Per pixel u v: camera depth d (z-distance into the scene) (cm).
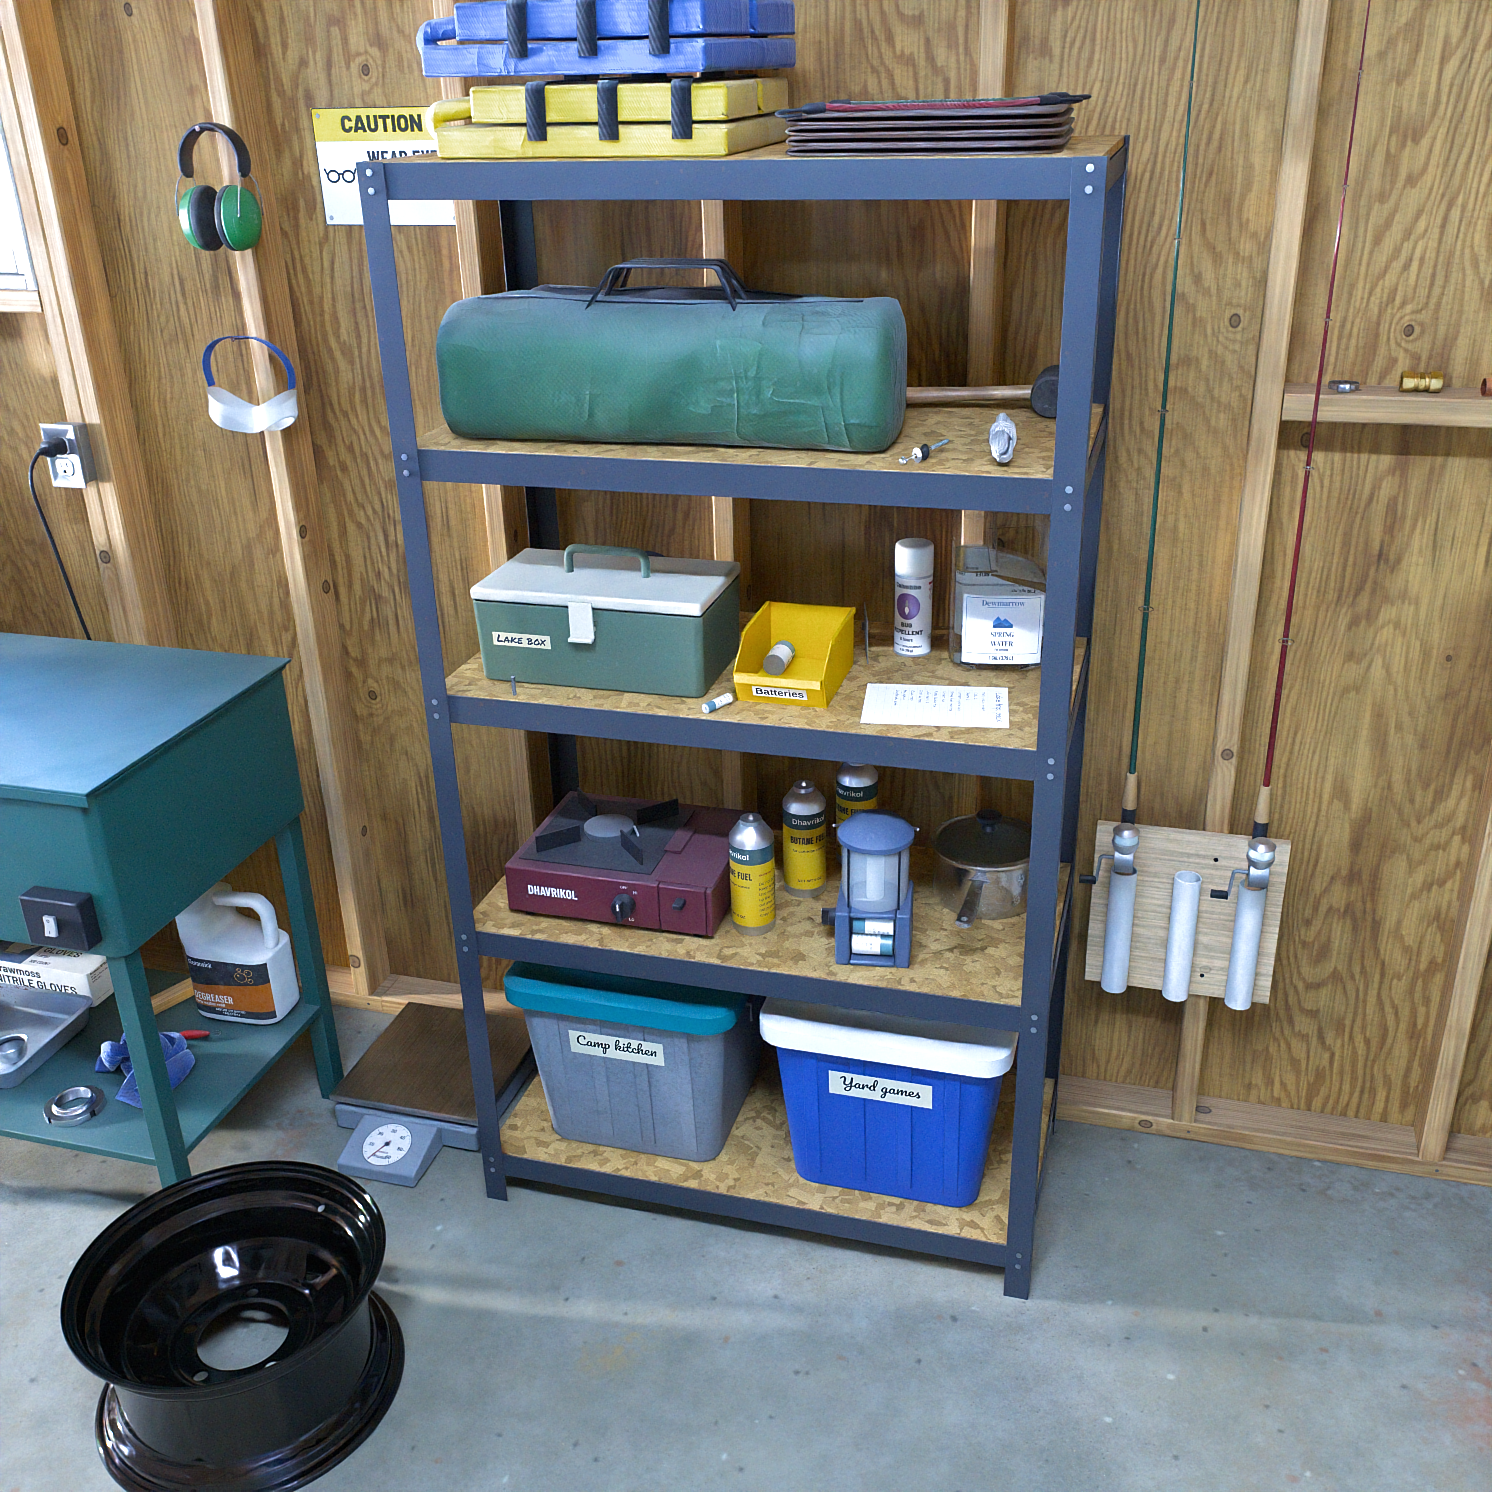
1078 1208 250.0
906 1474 204.0
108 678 241.6
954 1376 218.9
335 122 240.4
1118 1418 211.5
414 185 185.8
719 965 222.2
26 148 248.2
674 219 231.9
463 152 186.1
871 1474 204.2
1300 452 220.4
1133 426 225.5
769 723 203.6
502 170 181.9
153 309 263.9
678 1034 233.8
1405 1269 235.8
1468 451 214.0
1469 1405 212.0
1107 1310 229.6
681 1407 215.1
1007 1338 225.1
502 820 288.7
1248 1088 267.2
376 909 304.2
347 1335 210.2
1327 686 233.6
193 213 235.1
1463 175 200.2
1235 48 201.5
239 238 235.8
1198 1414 211.8
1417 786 236.1
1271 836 246.3
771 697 209.0
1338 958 252.0
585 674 215.0
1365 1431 208.5
